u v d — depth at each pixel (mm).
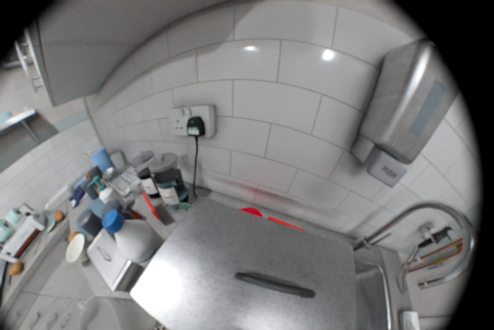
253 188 398
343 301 60
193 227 144
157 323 160
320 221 352
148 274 97
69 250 183
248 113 237
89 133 581
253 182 380
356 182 199
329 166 224
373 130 85
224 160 369
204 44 131
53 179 367
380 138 74
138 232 150
